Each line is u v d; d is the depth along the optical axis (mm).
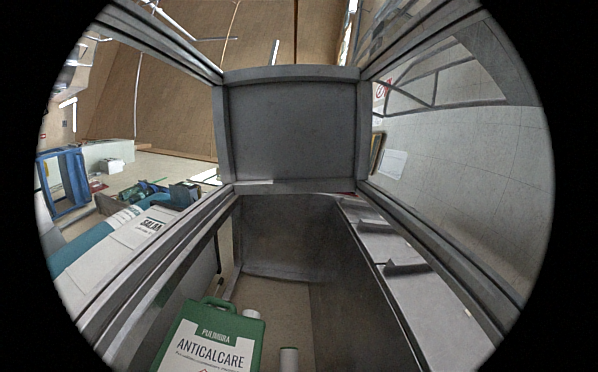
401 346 126
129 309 74
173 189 753
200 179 2168
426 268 262
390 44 174
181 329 149
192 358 114
